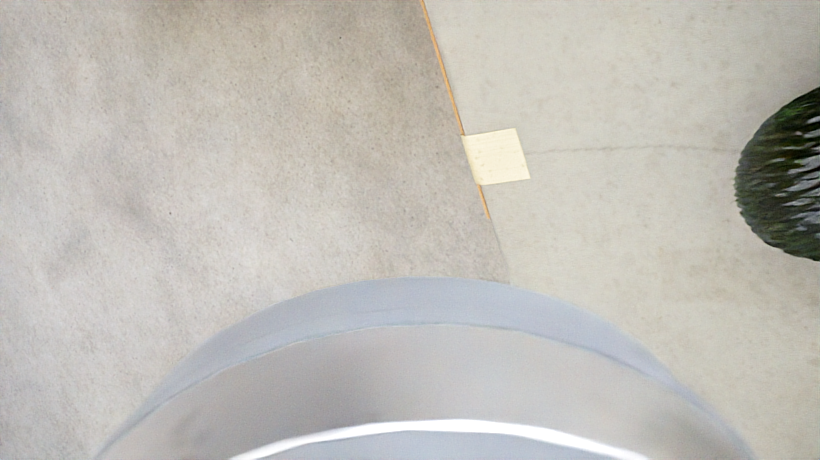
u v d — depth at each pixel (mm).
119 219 1995
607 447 93
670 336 562
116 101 1912
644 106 535
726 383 552
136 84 1873
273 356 109
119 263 2030
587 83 548
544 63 558
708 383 557
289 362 106
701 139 524
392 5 1543
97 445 2229
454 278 161
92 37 1900
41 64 1995
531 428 92
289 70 1679
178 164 1870
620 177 553
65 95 1982
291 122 1705
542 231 586
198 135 1825
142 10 1816
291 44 1662
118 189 1974
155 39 1818
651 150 539
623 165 550
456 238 1594
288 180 1742
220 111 1782
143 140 1902
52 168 2061
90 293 2103
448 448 88
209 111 1796
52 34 1956
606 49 538
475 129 592
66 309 2159
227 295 1894
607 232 565
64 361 2211
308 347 108
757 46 497
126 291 2041
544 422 93
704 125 521
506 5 561
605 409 99
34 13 1966
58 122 2014
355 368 102
